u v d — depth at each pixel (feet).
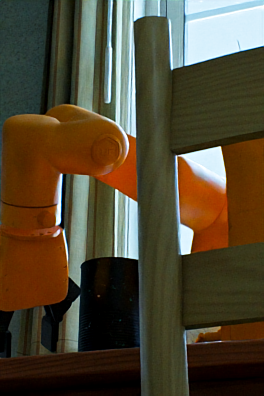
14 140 4.130
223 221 4.676
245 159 3.790
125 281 4.599
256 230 3.675
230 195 3.821
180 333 2.371
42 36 7.685
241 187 3.770
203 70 2.483
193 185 4.541
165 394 2.324
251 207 3.715
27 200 4.178
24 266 4.278
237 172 3.801
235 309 2.323
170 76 2.519
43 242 4.292
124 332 4.518
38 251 4.290
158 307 2.369
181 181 4.520
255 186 3.735
